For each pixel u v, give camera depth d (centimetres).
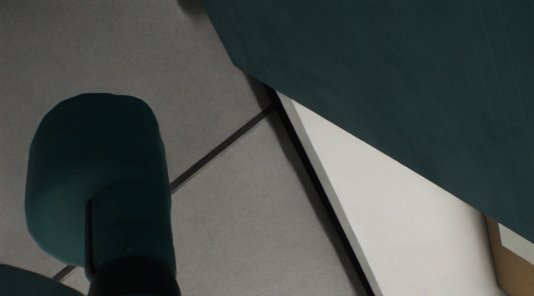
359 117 34.5
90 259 10.2
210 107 58.7
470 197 30.2
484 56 22.7
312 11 31.0
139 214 10.5
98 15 50.6
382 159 54.1
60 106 12.2
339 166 51.9
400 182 56.2
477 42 22.5
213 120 59.4
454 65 24.5
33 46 48.9
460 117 26.5
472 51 23.1
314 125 49.1
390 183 55.6
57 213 11.2
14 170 51.6
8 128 50.1
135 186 11.0
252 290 69.4
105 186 11.0
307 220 69.7
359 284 77.8
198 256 64.1
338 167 51.9
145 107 12.8
